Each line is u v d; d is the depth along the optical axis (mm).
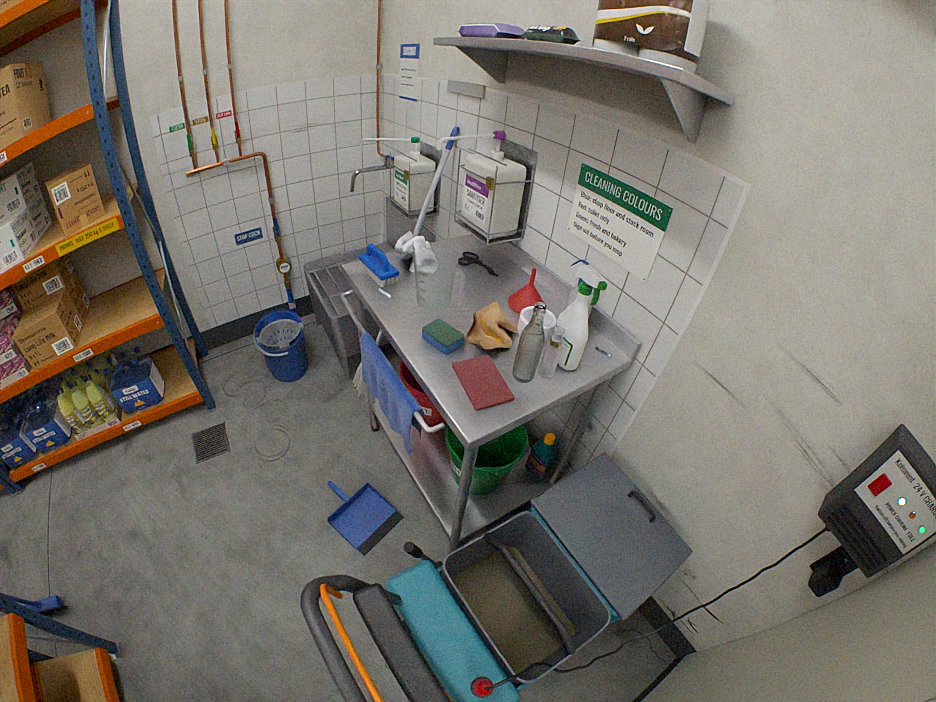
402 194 1609
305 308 2428
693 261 765
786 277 578
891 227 345
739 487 815
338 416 1930
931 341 324
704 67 527
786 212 529
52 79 718
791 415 647
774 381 669
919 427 367
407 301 1126
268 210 1870
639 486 1162
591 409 1172
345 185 2025
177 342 1528
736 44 440
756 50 414
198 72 1174
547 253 1192
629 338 999
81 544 1210
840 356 514
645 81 659
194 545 1363
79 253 1326
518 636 959
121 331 1316
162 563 1271
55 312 1064
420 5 1156
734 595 877
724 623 925
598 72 746
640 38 478
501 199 1116
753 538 795
